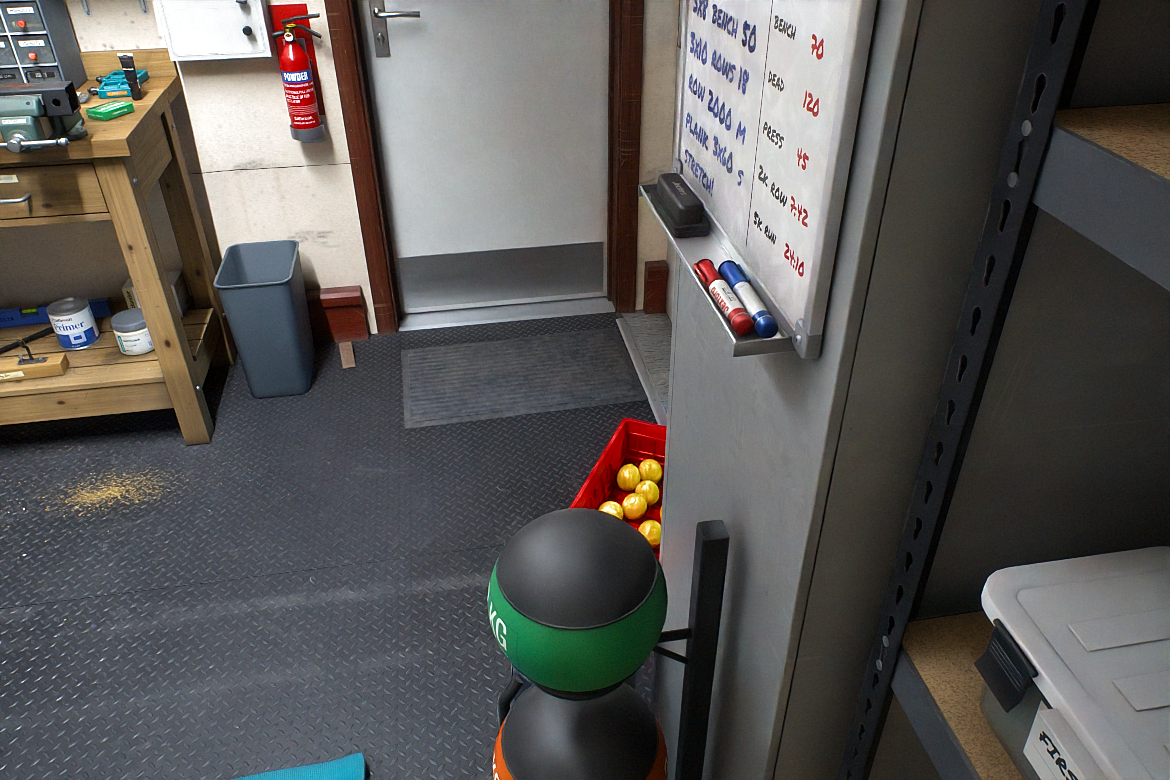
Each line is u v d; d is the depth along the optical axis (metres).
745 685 0.971
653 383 2.766
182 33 2.350
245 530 2.220
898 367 0.658
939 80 0.538
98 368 2.421
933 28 0.519
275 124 2.596
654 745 1.058
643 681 1.835
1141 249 0.447
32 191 2.060
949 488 0.702
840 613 0.808
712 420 0.995
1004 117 0.559
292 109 2.495
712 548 0.912
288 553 2.152
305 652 1.902
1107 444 0.745
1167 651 0.597
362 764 1.648
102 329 2.600
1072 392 0.704
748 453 0.878
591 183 2.982
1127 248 0.456
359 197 2.744
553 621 0.846
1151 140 0.481
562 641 0.847
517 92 2.772
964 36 0.525
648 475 2.248
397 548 2.164
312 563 2.123
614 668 0.869
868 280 0.610
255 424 2.596
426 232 2.976
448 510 2.279
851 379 0.656
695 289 1.010
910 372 0.663
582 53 2.740
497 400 2.681
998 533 0.784
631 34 2.615
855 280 0.608
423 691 1.817
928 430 0.699
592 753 1.009
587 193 2.999
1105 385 0.706
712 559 0.921
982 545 0.789
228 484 2.370
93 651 1.907
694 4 0.872
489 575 2.087
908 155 0.562
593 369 2.823
